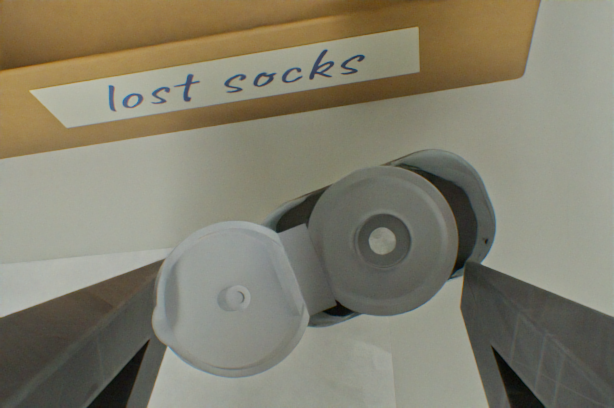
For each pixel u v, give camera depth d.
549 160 0.336
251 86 0.331
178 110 0.345
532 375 0.110
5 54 0.390
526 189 0.334
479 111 0.348
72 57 0.384
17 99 0.323
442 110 0.350
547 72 0.349
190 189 0.356
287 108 0.353
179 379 0.330
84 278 0.350
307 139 0.355
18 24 0.394
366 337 0.324
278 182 0.351
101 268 0.350
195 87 0.327
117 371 0.115
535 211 0.330
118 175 0.363
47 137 0.357
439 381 0.315
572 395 0.097
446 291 0.325
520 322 0.114
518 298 0.120
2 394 0.084
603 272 0.318
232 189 0.353
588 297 0.316
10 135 0.352
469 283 0.140
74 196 0.363
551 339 0.103
